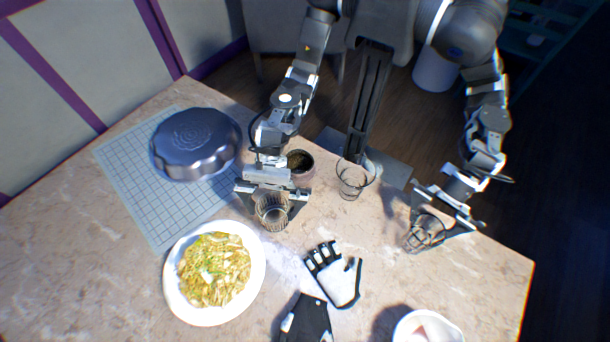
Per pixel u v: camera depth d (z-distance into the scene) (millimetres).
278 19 1687
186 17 1826
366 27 547
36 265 639
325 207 720
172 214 708
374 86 692
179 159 747
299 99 562
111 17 1472
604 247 1432
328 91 2099
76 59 1435
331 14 591
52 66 1363
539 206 1566
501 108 565
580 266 1380
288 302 596
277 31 1755
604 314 1259
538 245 1442
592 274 1358
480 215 1538
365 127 808
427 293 605
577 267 1378
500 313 582
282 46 1848
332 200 731
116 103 1735
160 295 604
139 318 579
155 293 606
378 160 1177
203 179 764
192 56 2023
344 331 566
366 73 676
